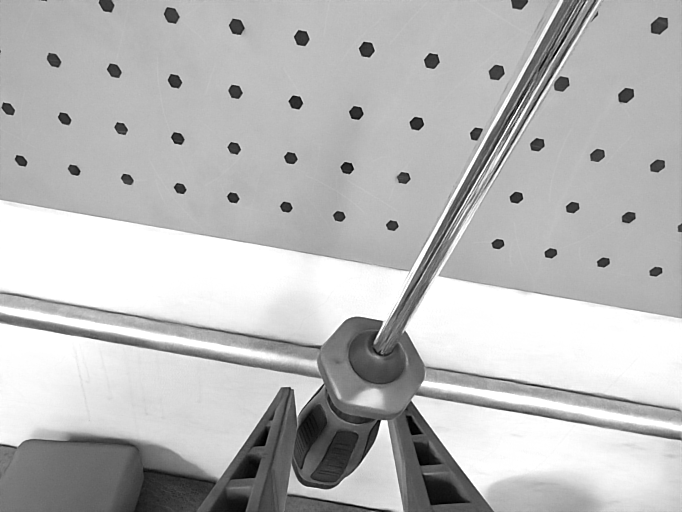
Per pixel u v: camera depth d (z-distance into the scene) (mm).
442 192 227
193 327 317
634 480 377
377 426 177
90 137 229
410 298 118
